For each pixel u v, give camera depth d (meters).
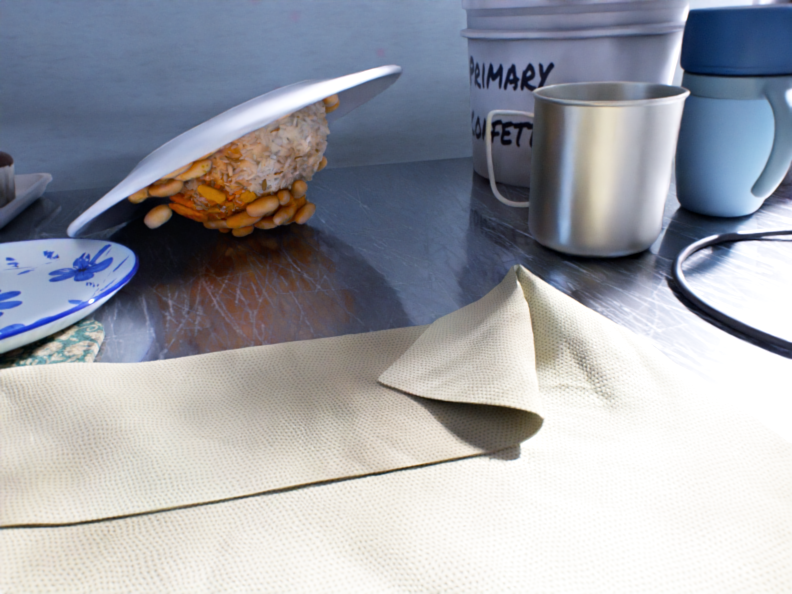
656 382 0.220
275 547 0.166
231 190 0.352
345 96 0.426
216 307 0.307
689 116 0.380
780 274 0.313
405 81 0.638
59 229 0.434
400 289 0.317
